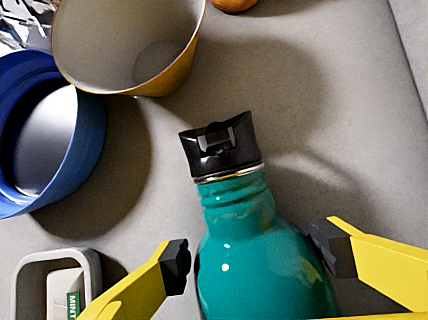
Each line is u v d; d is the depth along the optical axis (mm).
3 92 165
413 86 107
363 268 51
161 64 146
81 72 108
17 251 151
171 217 126
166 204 129
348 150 109
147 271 57
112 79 127
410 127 104
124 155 143
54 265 136
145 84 85
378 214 101
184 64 100
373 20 118
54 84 169
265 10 136
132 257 128
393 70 111
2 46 200
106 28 128
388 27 115
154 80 87
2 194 150
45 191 112
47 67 158
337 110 114
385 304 94
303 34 127
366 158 106
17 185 159
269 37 132
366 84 113
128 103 150
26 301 128
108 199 140
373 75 113
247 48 135
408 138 103
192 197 125
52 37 103
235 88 131
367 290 96
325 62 120
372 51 115
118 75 136
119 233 133
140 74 149
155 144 138
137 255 127
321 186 109
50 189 114
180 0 115
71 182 128
